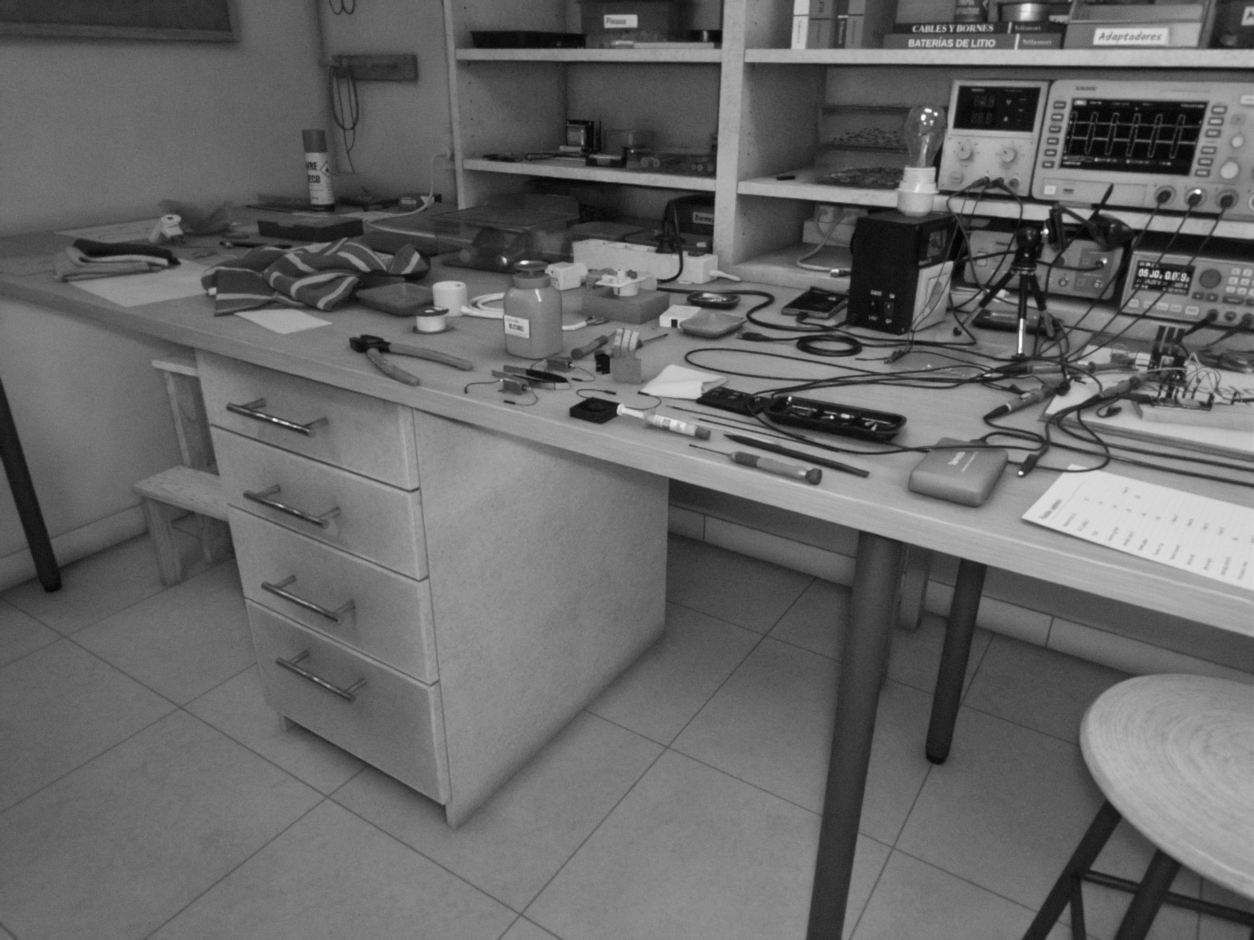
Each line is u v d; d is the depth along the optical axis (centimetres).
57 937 119.9
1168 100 111.9
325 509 123.1
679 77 180.7
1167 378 101.2
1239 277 113.7
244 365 121.5
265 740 155.0
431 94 219.7
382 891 127.1
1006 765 151.5
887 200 133.0
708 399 94.6
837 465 79.6
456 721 130.9
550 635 147.6
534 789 145.3
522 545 134.7
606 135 180.8
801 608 194.7
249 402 124.0
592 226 178.0
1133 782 82.2
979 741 156.8
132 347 210.0
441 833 136.8
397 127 229.4
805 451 83.6
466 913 123.9
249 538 137.0
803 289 145.0
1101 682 172.3
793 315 129.3
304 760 150.7
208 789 144.5
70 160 189.5
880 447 84.7
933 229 117.1
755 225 154.4
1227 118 109.1
